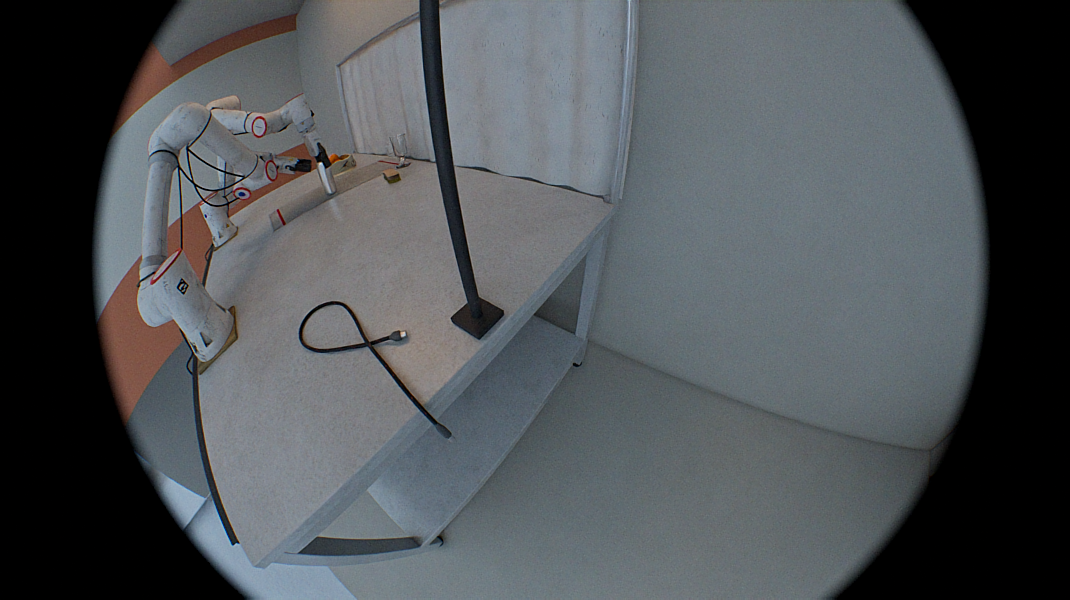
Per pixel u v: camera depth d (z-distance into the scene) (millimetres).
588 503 714
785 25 282
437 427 279
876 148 266
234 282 434
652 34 501
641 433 931
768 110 445
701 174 650
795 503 464
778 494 542
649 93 607
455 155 992
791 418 813
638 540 567
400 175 972
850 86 246
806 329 634
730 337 853
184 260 194
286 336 333
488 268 494
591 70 565
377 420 255
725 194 636
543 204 709
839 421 615
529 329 1101
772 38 328
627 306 1075
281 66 1519
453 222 282
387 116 1116
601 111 622
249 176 480
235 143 362
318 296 420
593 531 621
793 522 390
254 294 407
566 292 1239
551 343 1044
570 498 735
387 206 733
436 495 562
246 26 784
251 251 559
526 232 594
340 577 290
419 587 377
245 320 342
